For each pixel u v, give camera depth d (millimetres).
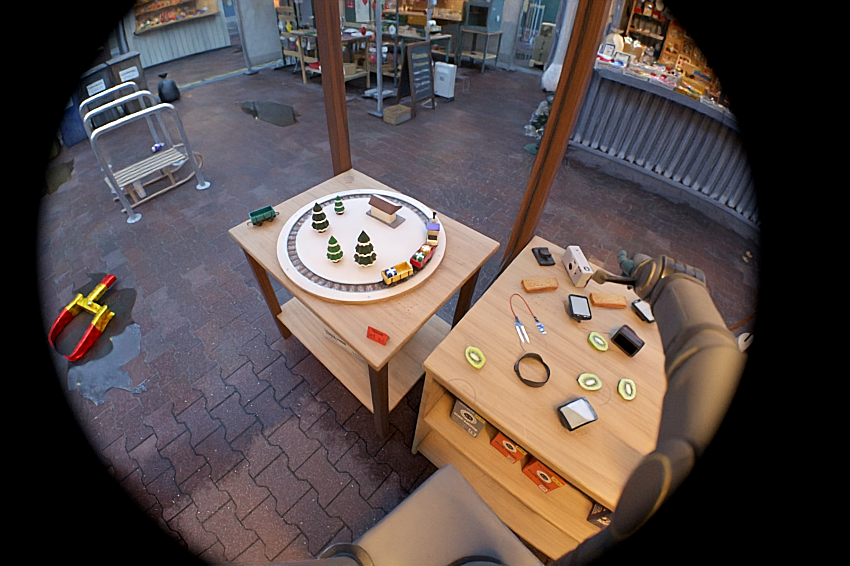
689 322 239
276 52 6041
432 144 3507
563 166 3222
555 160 826
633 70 2711
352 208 1288
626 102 3004
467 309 1371
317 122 3930
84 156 3434
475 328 788
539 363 720
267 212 1205
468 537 429
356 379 1338
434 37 4317
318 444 1337
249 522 1097
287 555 1024
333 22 1111
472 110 4338
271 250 1125
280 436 1353
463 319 807
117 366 1537
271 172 3014
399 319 923
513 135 3752
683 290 288
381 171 3053
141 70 3991
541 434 605
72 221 2460
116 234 2331
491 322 802
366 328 899
